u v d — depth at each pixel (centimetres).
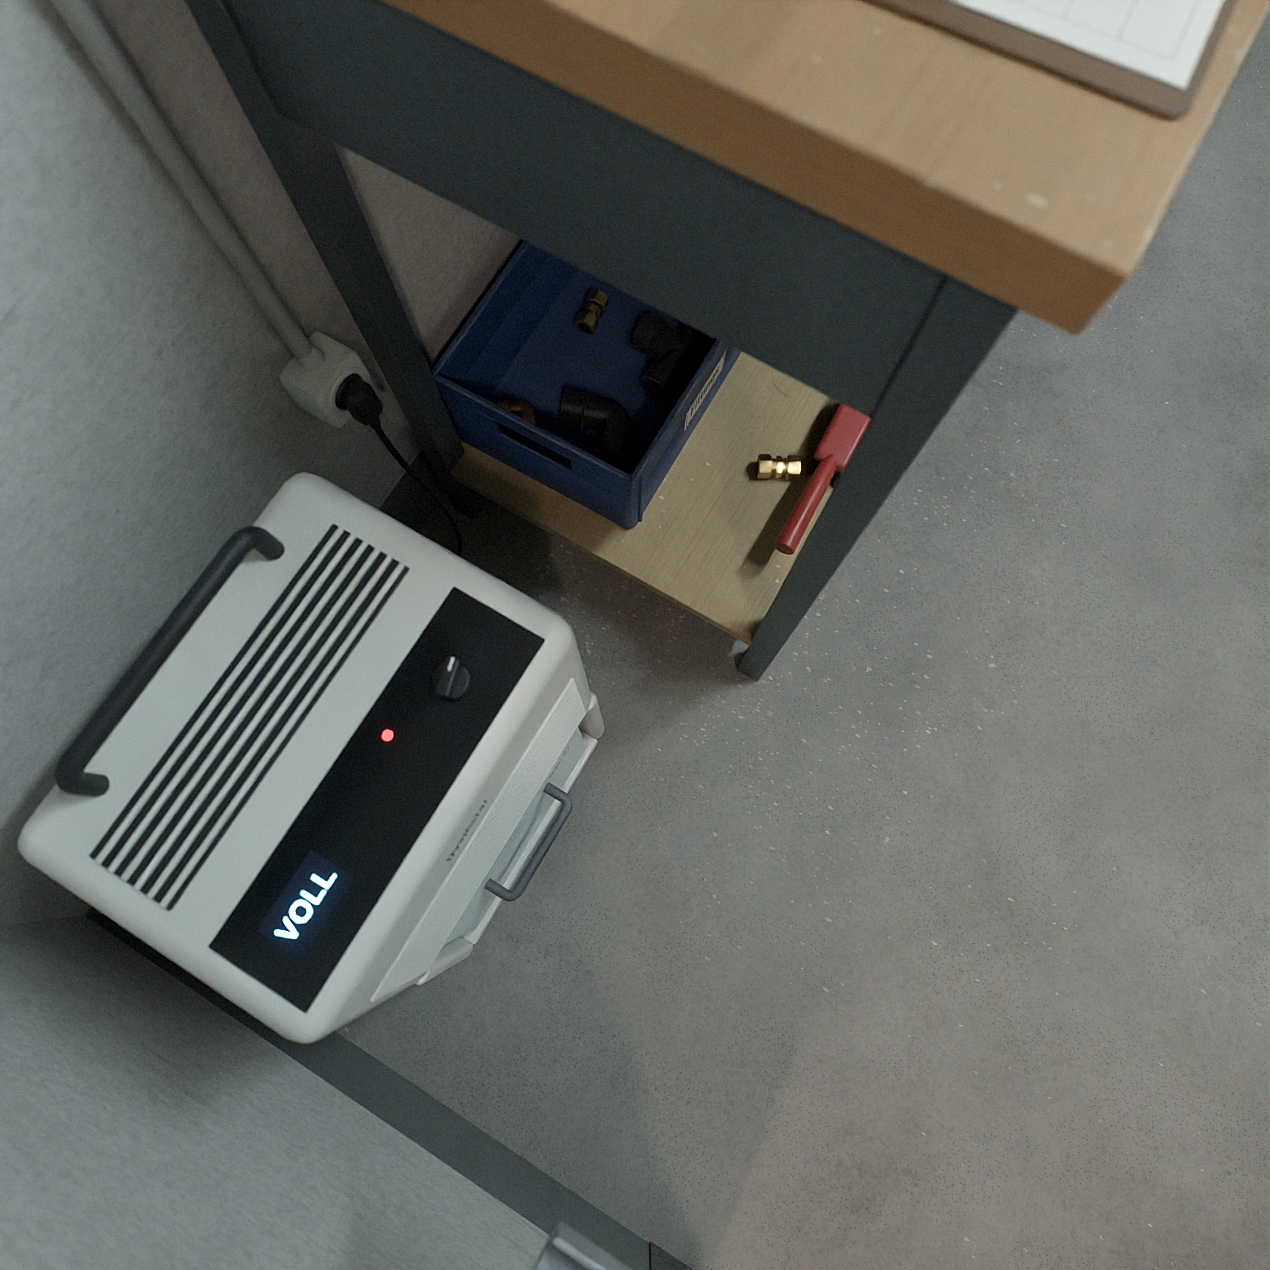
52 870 56.2
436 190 53.7
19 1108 60.0
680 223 44.2
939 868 110.3
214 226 60.6
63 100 48.8
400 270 86.0
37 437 58.6
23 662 67.9
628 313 112.4
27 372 55.4
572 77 36.7
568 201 47.5
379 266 72.9
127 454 66.5
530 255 100.0
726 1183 100.9
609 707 115.5
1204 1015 105.9
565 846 110.8
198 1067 78.8
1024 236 31.6
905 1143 102.0
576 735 94.2
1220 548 121.9
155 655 54.9
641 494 96.9
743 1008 105.8
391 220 80.7
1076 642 118.2
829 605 119.4
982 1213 100.2
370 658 59.7
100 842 56.3
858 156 32.4
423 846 56.7
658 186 42.6
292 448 85.1
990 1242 99.4
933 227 33.5
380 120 50.3
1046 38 33.1
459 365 97.7
